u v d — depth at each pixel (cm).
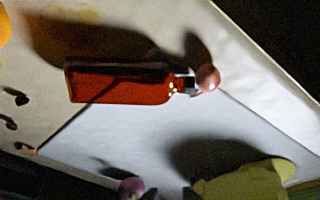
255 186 71.0
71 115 63.6
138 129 66.6
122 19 43.8
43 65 52.0
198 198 6.1
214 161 77.0
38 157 79.6
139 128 66.3
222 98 57.0
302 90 55.7
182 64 50.3
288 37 100.2
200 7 41.9
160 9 42.3
